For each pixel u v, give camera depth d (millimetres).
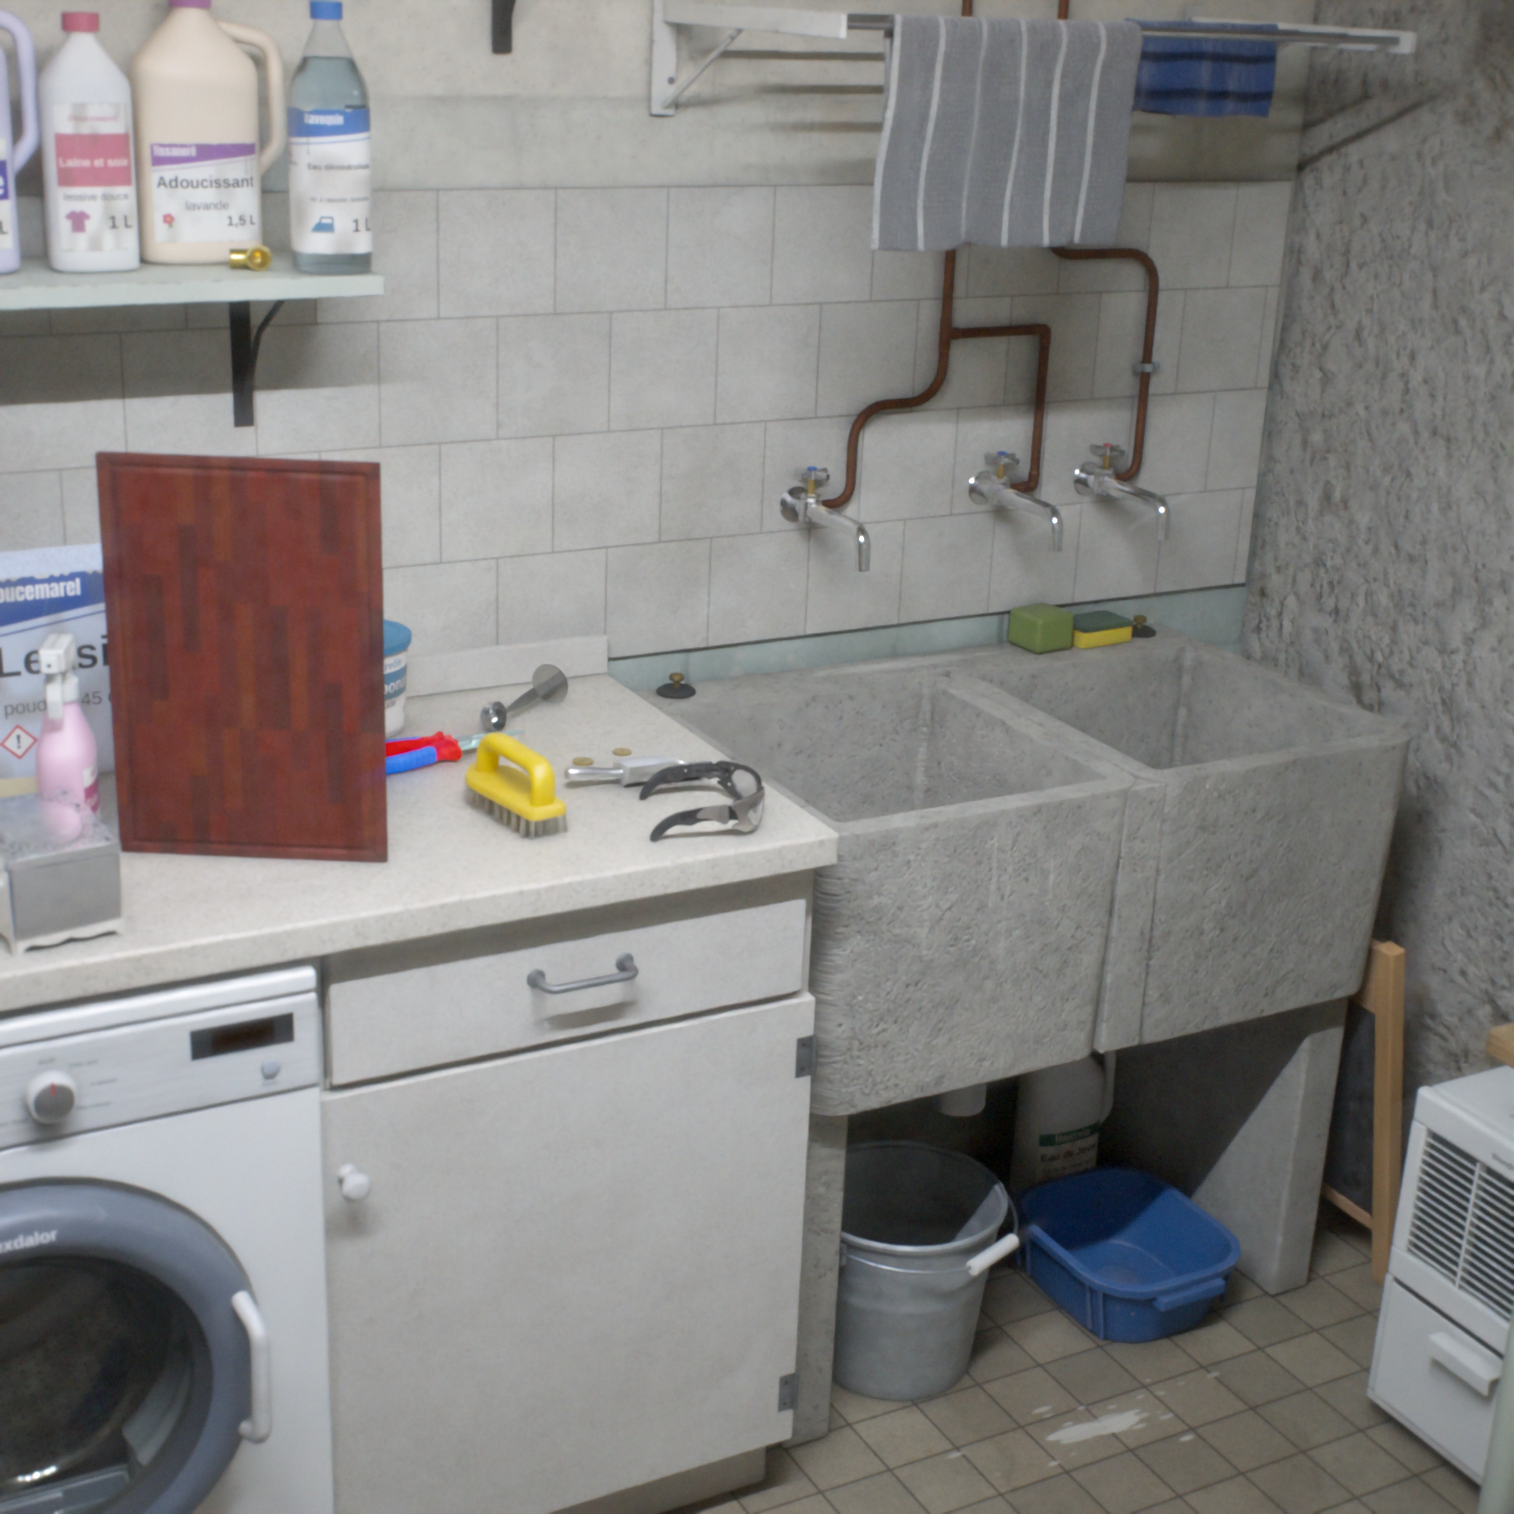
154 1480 2161
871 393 2934
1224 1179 3205
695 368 2797
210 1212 2127
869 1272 2805
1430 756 3089
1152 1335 3028
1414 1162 2749
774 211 2779
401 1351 2326
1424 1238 2752
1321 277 3158
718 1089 2416
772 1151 2482
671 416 2803
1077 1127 3330
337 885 2163
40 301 2183
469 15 2524
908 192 2395
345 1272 2260
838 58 2763
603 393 2747
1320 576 3239
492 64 2556
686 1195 2443
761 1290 2541
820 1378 2769
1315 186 3137
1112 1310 3000
